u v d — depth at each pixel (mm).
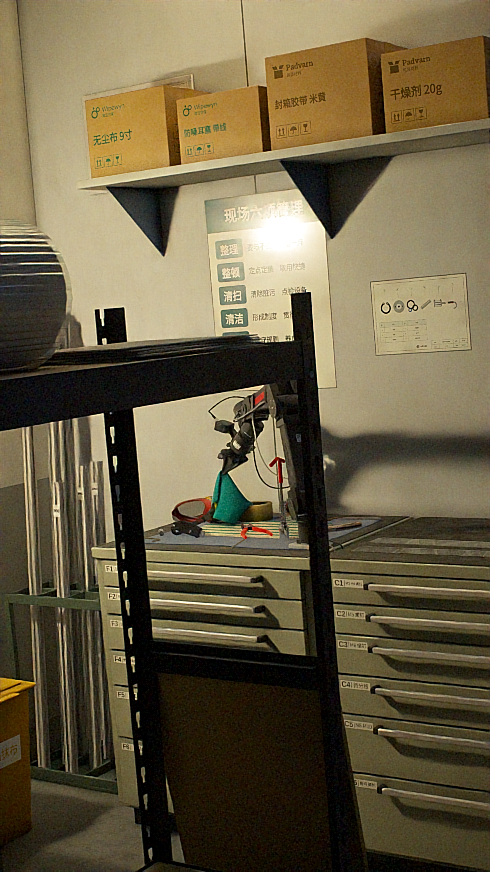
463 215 3592
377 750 3261
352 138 3451
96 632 4533
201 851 2330
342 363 3861
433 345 3692
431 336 3691
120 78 4173
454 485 3712
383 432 3816
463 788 3147
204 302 4105
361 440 3859
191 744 2261
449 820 3173
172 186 4097
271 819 2214
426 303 3687
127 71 4154
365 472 3866
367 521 3749
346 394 3867
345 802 2065
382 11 3645
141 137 3829
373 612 3217
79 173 4314
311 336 1988
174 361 1700
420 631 3151
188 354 1876
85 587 4246
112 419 2213
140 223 4065
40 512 4454
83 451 4459
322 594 2009
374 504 3863
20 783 3765
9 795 3728
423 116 3334
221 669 2169
